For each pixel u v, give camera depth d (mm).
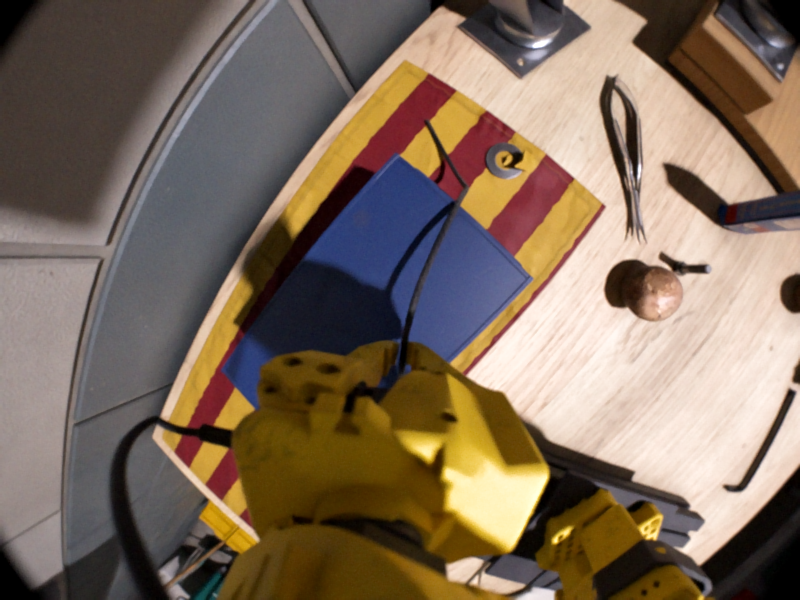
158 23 84
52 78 64
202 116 142
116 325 182
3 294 89
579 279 216
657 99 186
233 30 119
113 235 143
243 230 260
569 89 200
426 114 222
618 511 147
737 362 193
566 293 219
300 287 172
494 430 61
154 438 315
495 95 212
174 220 179
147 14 77
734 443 197
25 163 73
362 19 176
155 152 136
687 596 80
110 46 75
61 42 58
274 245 254
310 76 188
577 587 150
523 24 178
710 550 207
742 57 120
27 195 80
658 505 174
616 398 218
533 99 207
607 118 197
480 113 215
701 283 196
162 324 235
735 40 119
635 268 198
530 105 208
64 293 126
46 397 143
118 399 229
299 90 191
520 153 211
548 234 216
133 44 82
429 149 225
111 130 101
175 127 135
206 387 284
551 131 207
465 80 214
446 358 162
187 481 674
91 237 125
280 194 249
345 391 67
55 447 169
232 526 1072
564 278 218
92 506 271
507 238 222
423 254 158
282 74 167
